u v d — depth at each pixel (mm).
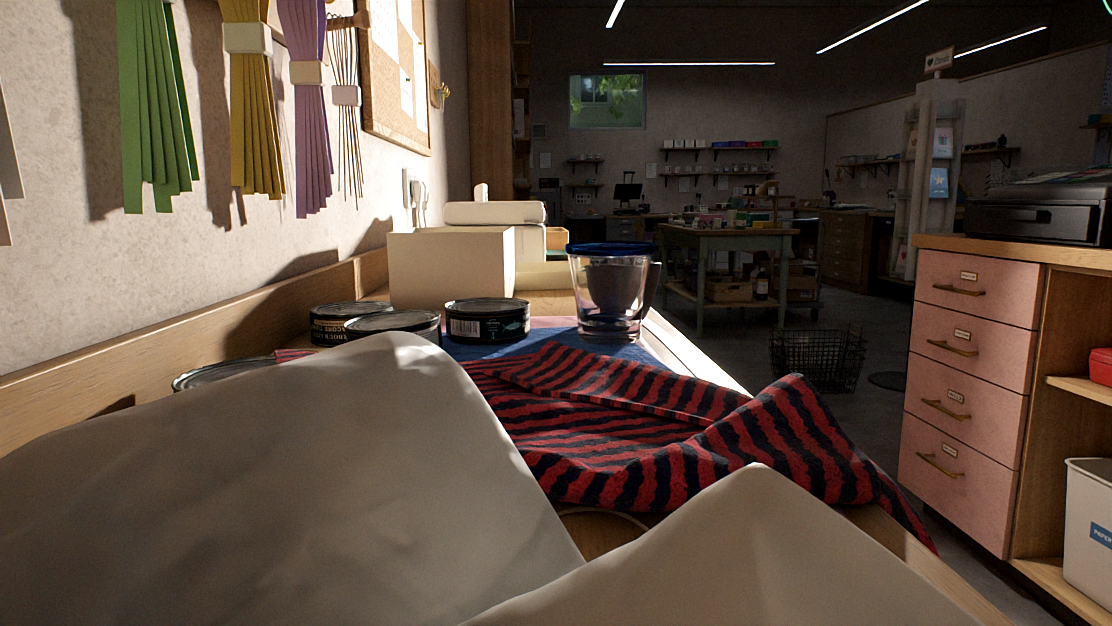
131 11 322
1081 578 1436
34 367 308
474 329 574
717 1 7977
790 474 271
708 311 5593
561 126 8389
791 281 5029
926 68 3201
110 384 352
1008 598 1590
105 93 376
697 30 8228
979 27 8333
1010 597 1594
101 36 373
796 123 8479
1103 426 1525
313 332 604
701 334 4521
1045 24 5992
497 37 2808
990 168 5521
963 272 1713
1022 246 1489
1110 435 1530
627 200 8411
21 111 312
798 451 285
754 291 4771
